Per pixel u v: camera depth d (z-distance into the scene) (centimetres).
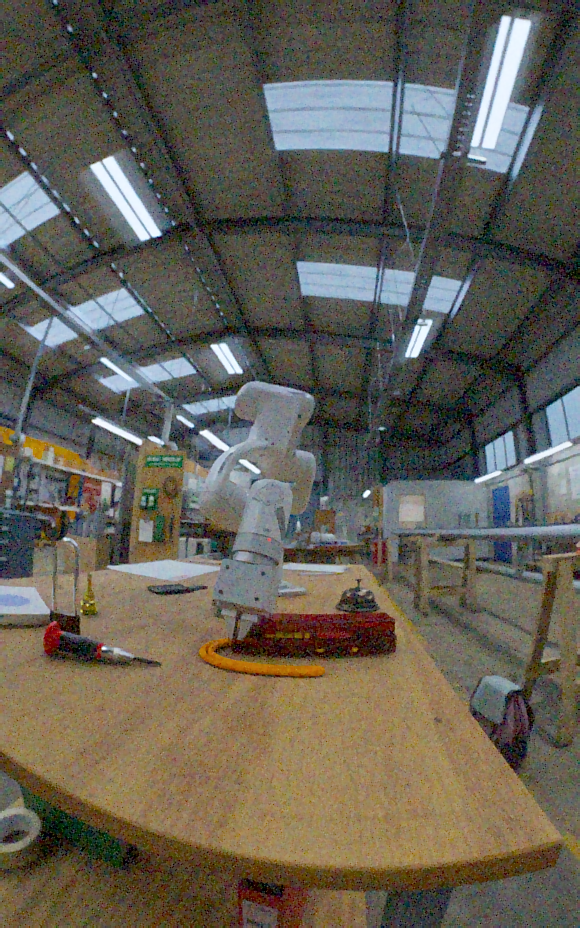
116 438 1356.9
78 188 358.0
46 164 294.3
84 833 28.8
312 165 357.7
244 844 9.7
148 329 779.4
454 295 564.9
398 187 367.9
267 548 44.9
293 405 68.5
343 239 492.3
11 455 255.4
